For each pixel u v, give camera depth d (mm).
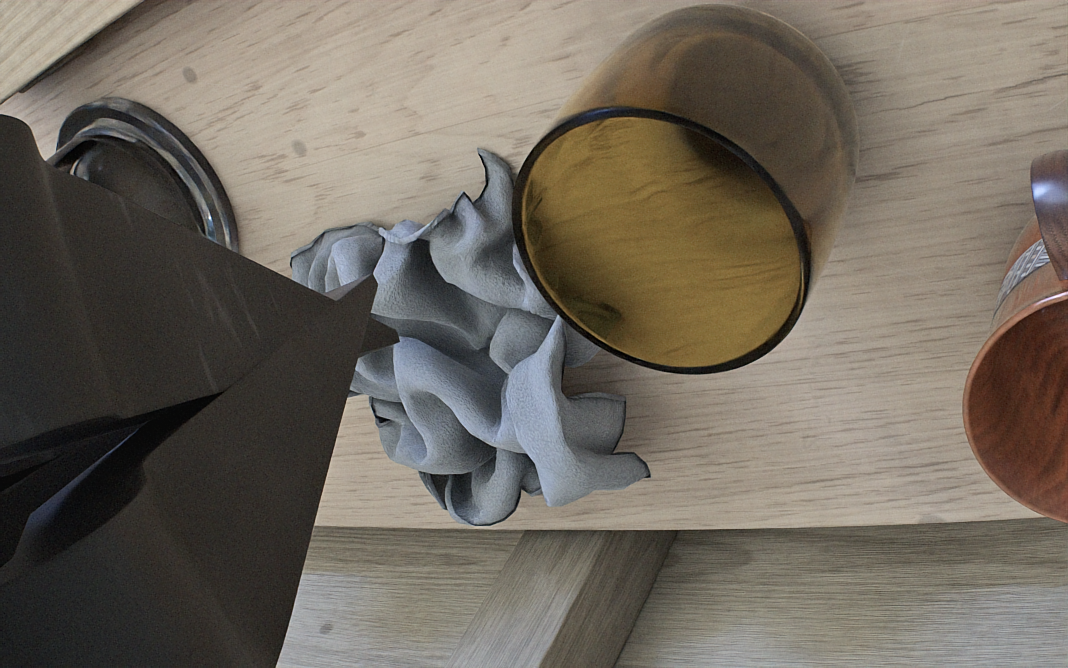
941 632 419
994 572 431
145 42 417
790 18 304
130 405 74
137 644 58
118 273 78
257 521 85
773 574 492
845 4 293
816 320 366
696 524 456
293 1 375
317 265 433
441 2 350
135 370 76
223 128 429
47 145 486
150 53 420
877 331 358
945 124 302
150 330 80
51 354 59
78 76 447
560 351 371
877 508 406
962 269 329
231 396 88
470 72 363
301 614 620
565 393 440
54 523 65
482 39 353
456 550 611
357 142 404
